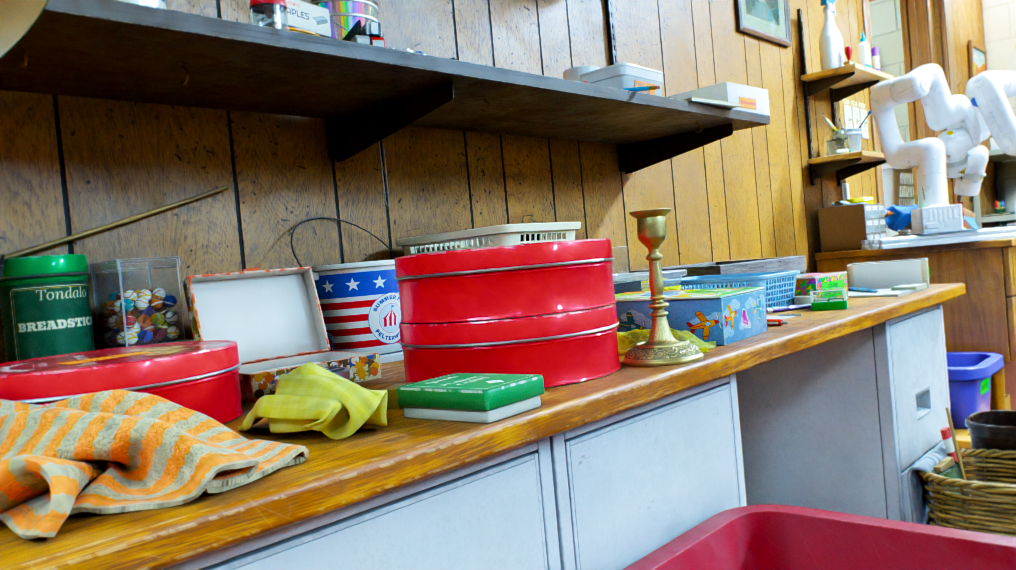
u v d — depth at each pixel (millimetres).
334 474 513
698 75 2179
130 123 1055
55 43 781
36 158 971
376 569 581
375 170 1350
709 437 942
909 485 1357
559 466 738
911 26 3875
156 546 427
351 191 1312
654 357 862
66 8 703
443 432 609
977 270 2348
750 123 1712
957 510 1288
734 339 1005
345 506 520
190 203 1110
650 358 864
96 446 470
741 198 2330
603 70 1438
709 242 2178
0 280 882
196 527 443
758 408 1595
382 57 961
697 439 922
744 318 1033
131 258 1048
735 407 993
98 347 1012
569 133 1627
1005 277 2304
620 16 1915
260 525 471
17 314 879
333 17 1160
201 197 1104
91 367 645
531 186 1644
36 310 880
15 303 879
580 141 1774
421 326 805
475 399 627
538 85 1174
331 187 1283
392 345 1167
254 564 511
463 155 1505
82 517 459
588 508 767
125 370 657
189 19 785
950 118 2395
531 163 1648
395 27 1398
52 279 887
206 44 827
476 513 658
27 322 879
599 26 1850
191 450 468
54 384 637
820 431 1513
